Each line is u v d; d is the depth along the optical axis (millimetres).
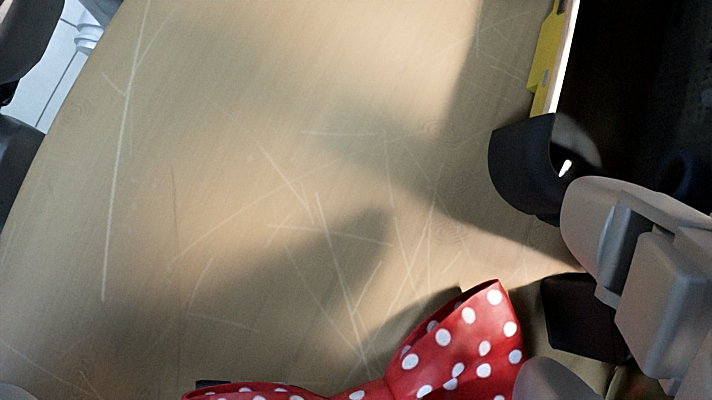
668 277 83
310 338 184
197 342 174
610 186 128
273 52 188
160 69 178
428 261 197
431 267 197
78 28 665
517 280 206
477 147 206
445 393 179
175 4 180
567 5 184
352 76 195
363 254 191
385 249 194
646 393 151
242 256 181
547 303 204
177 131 178
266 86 187
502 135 186
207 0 184
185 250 176
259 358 179
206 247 178
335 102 193
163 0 179
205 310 176
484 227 204
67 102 169
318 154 190
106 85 172
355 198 192
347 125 193
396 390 170
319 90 192
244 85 185
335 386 185
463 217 202
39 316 160
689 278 78
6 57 302
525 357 188
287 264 184
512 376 183
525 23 216
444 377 167
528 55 215
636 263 98
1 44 290
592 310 175
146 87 176
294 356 182
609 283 120
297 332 183
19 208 161
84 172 169
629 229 117
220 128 182
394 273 194
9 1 284
